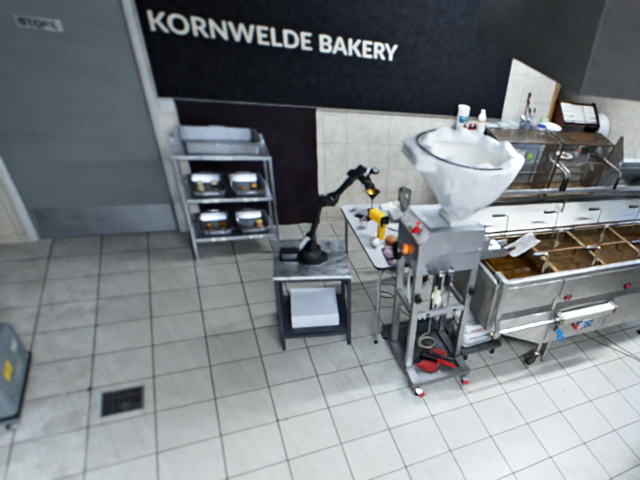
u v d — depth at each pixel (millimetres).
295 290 3402
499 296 2964
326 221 4682
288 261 3021
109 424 2565
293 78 3734
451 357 3322
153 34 3156
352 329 3574
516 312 3189
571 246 3697
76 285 3299
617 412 3512
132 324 3140
